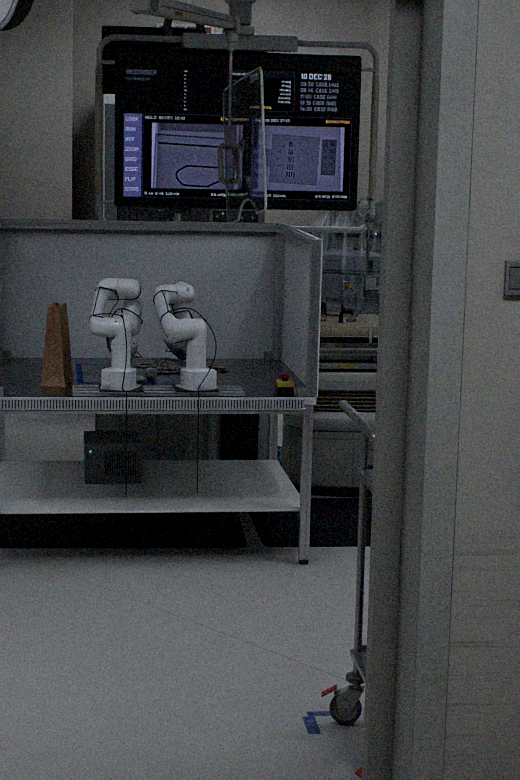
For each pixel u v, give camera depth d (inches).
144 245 280.78
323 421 296.77
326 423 296.74
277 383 248.50
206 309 284.31
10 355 279.52
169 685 196.10
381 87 438.31
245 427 291.12
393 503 123.45
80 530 268.39
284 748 176.97
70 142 406.39
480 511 116.81
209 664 204.14
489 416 115.60
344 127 329.43
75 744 176.68
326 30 437.38
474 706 119.50
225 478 272.42
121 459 265.78
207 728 182.33
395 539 123.99
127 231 279.93
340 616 225.70
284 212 444.86
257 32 435.15
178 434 291.44
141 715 185.87
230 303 284.70
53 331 251.13
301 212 445.46
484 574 117.72
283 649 210.75
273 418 287.90
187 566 249.58
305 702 191.38
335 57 326.76
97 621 220.76
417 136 117.56
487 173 112.39
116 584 238.83
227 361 283.00
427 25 114.31
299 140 328.58
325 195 331.38
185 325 243.85
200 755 174.43
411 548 119.27
